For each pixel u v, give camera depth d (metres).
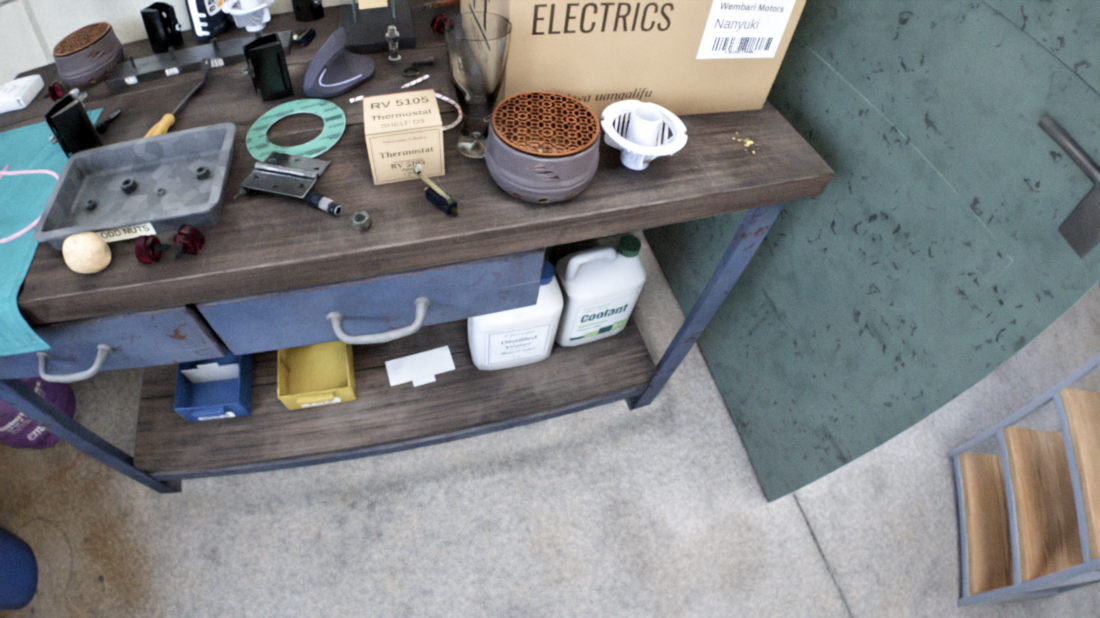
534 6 0.492
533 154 0.473
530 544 0.983
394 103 0.519
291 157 0.541
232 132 0.526
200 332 0.534
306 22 0.796
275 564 0.886
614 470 1.114
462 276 0.589
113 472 0.947
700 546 0.984
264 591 0.839
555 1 0.493
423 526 0.993
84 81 0.627
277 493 1.001
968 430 1.156
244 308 0.524
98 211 0.468
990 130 0.496
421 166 0.531
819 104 0.811
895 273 0.684
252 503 0.974
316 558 0.912
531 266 0.612
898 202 0.668
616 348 1.176
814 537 0.984
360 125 0.602
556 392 1.088
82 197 0.480
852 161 0.754
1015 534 0.728
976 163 0.525
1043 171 0.424
